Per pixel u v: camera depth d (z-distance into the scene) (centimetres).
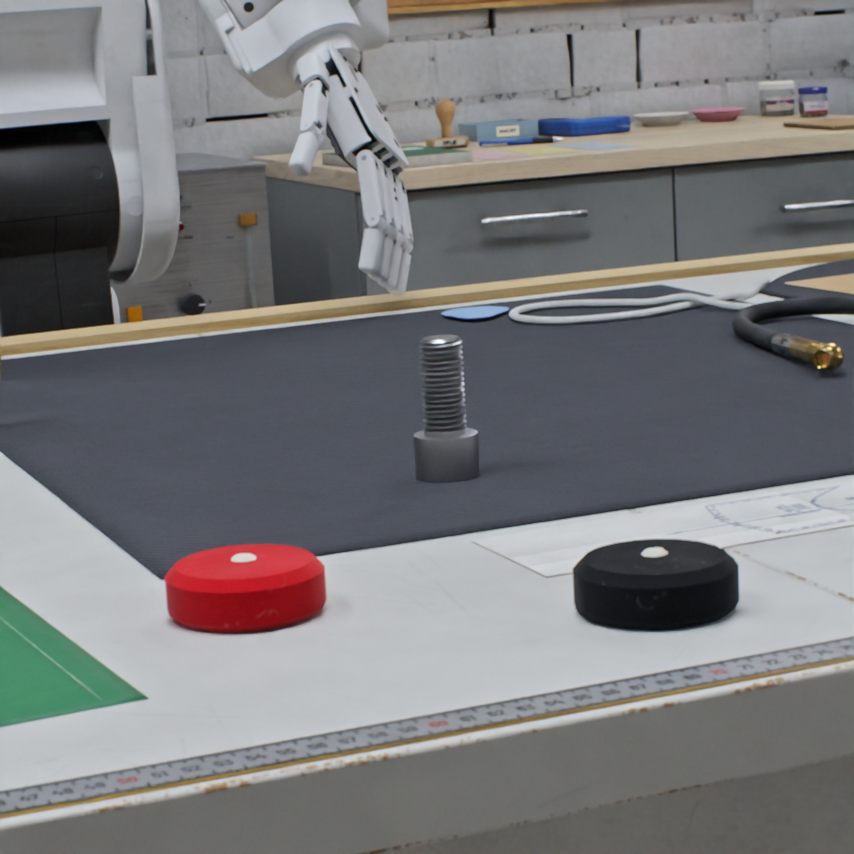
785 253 175.1
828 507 94.7
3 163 178.6
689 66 385.3
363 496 102.0
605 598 79.0
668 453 107.2
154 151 182.1
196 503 102.4
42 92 180.3
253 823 66.5
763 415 114.9
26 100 179.3
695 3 383.8
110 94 181.2
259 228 309.6
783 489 98.8
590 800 70.6
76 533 98.7
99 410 127.8
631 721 70.7
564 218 322.9
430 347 103.1
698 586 78.3
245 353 145.0
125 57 180.9
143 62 181.8
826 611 79.7
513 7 371.7
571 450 109.2
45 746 70.3
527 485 102.0
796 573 85.0
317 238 334.2
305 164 147.3
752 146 334.4
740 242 338.8
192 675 76.8
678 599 78.2
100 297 184.2
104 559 93.7
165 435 119.2
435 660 76.8
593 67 378.9
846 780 80.9
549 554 89.8
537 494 100.0
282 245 349.9
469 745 68.7
